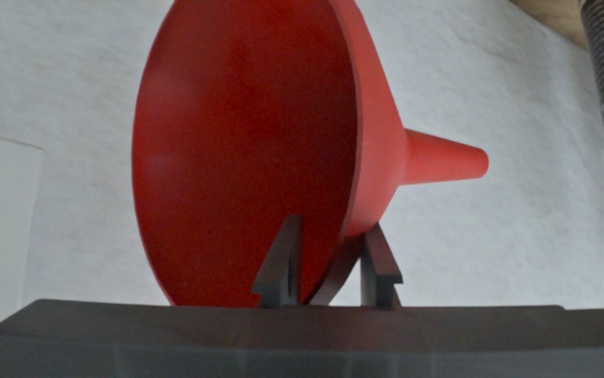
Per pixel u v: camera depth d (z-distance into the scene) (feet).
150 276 0.880
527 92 1.582
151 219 0.776
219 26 0.742
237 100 0.794
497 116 1.468
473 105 1.425
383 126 0.502
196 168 0.801
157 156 0.798
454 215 1.277
